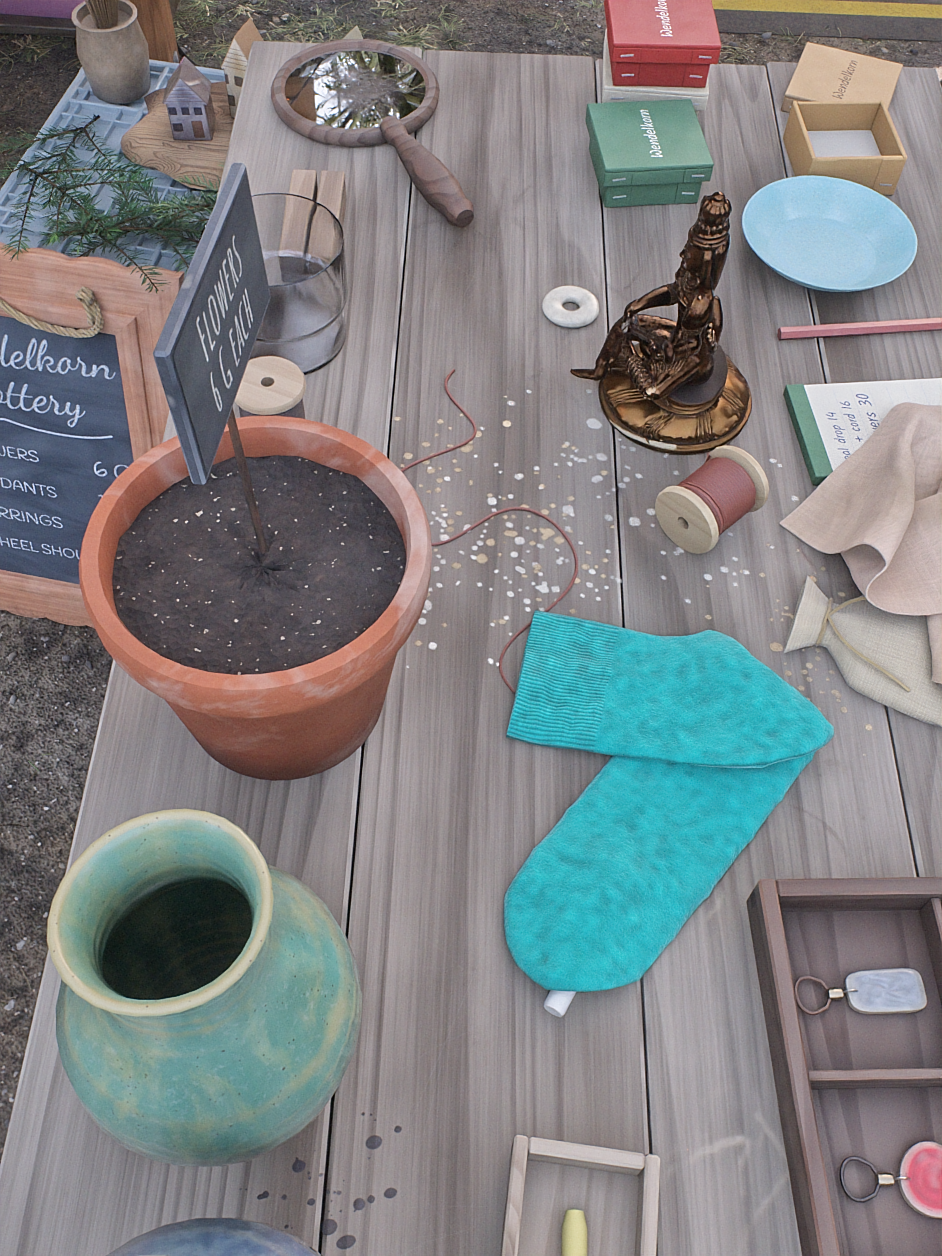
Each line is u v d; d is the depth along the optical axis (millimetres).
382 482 550
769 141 906
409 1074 528
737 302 807
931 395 753
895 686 632
